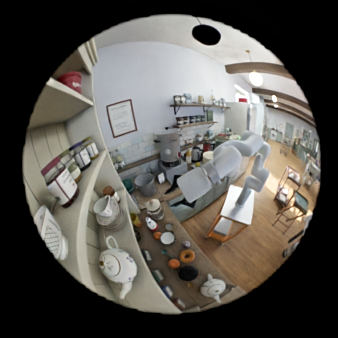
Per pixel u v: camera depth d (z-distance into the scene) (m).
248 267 0.367
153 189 0.905
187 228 1.311
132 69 0.648
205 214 1.482
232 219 0.580
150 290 0.086
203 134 1.607
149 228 0.565
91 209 0.334
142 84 0.819
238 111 1.324
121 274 0.095
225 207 0.689
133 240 0.278
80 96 0.142
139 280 0.122
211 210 1.526
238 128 1.498
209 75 1.098
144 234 0.565
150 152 1.277
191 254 0.383
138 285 0.099
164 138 0.910
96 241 0.223
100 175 0.450
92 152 0.306
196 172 0.308
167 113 1.153
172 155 1.010
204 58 0.864
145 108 0.992
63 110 0.121
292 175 0.675
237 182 1.974
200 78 1.075
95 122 0.329
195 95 1.199
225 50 0.497
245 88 1.705
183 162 1.167
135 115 0.975
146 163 1.209
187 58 0.797
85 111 0.271
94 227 0.276
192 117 1.205
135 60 0.582
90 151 0.297
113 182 0.512
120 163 1.050
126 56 0.489
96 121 0.330
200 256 0.379
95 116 0.316
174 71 0.874
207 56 0.846
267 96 1.943
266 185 1.576
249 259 0.486
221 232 0.889
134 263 0.155
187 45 0.585
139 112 0.981
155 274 0.237
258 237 0.729
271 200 1.176
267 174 0.393
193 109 1.301
